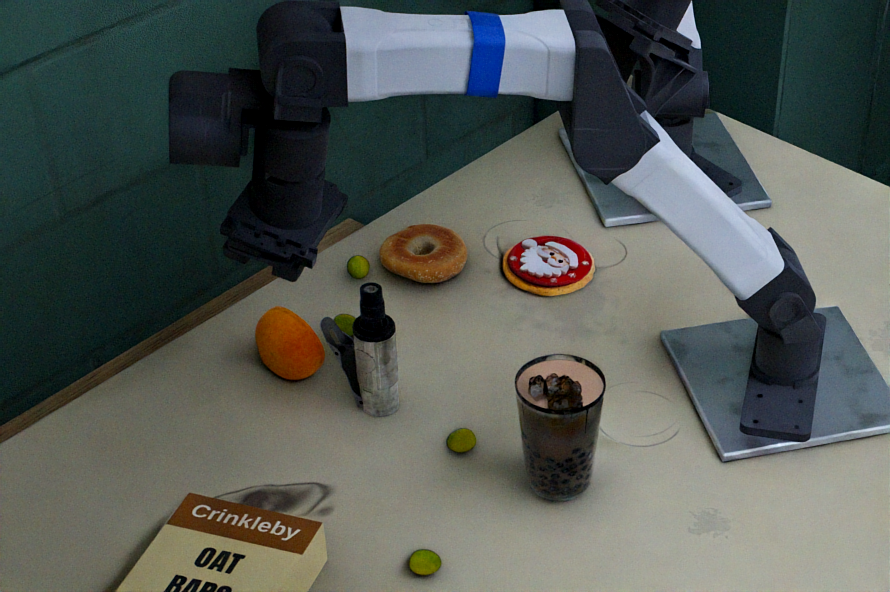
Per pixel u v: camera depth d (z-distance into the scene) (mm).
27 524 1429
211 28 2037
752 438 1617
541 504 1528
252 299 1695
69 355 2064
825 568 1513
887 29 2661
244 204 1401
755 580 1491
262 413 1570
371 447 1555
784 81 2424
